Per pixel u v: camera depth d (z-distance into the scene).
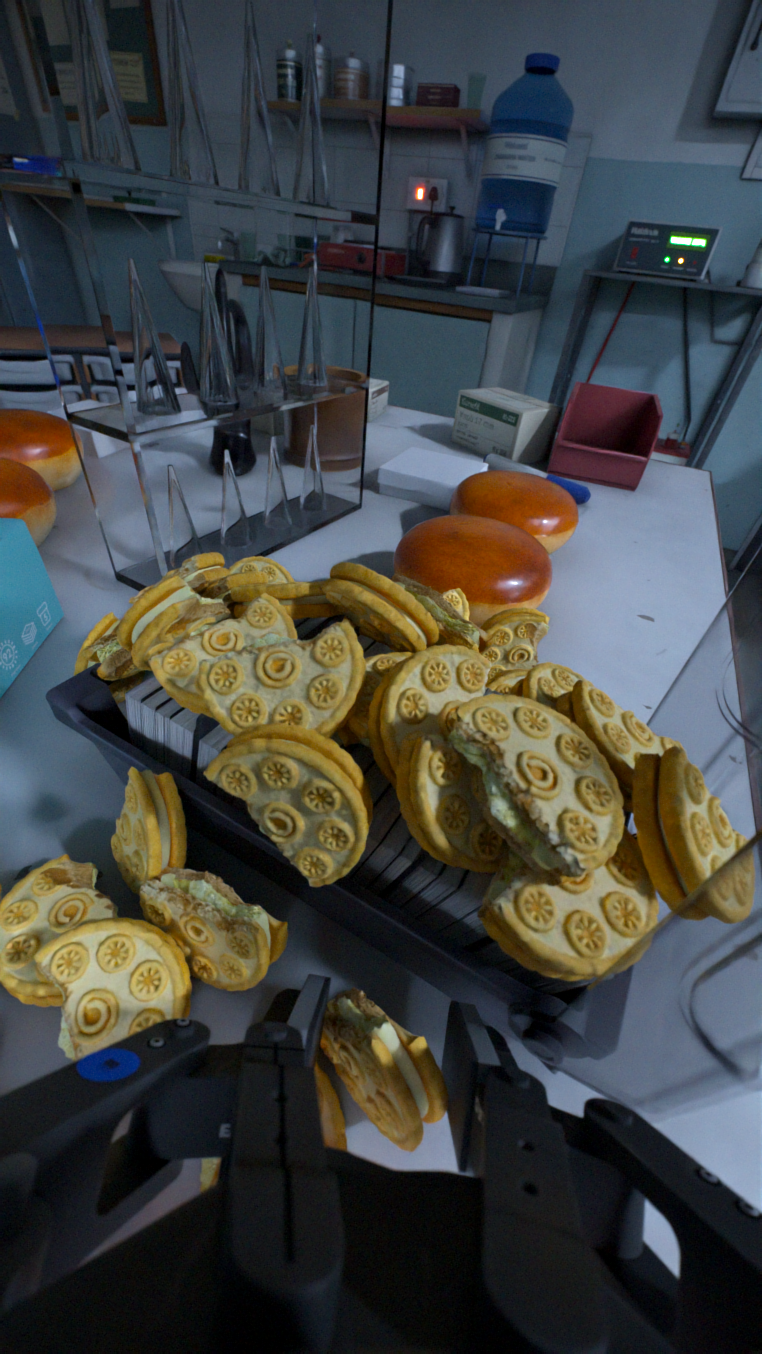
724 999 0.179
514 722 0.130
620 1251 0.088
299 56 1.763
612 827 0.119
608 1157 0.090
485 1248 0.054
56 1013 0.158
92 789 0.221
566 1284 0.051
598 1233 0.089
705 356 1.878
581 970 0.110
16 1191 0.061
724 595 0.410
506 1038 0.164
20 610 0.267
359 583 0.177
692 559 0.458
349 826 0.135
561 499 0.401
